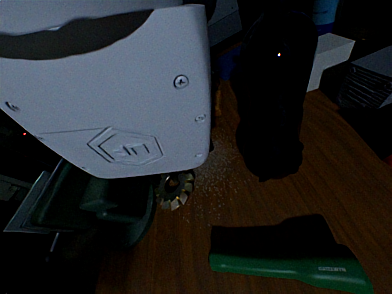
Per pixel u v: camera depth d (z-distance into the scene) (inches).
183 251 6.18
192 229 6.64
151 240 7.33
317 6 8.81
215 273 5.03
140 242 7.57
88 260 44.81
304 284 3.58
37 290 47.77
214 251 4.92
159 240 7.11
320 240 4.05
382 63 3.98
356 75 4.73
